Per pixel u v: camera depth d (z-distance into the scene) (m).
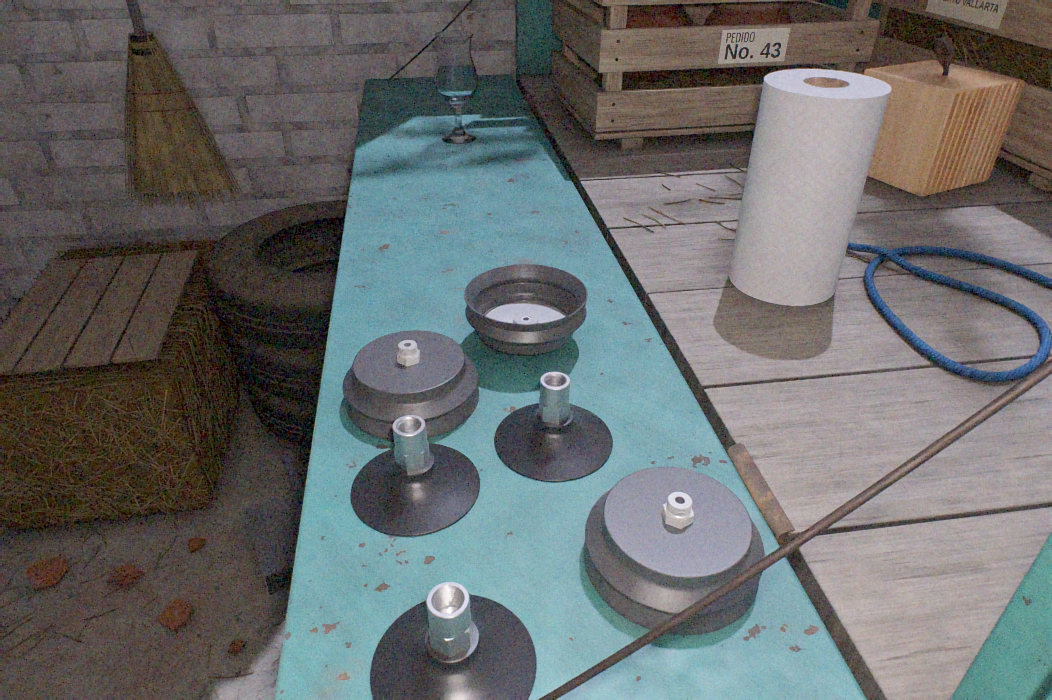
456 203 1.064
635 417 0.647
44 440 1.429
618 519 0.487
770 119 0.731
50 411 1.399
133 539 1.551
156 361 1.485
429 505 0.542
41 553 1.518
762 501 0.561
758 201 0.775
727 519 0.487
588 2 1.449
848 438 0.621
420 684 0.419
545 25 1.673
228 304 1.553
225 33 1.734
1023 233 0.978
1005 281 0.860
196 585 1.451
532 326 0.668
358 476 0.578
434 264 0.898
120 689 1.266
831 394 0.674
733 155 1.241
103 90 1.767
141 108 1.721
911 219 1.016
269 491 1.672
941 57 1.063
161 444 1.483
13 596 1.428
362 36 1.783
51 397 1.394
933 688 0.431
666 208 1.046
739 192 1.092
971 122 1.045
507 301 0.773
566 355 0.730
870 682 0.442
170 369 1.463
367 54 1.809
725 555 0.462
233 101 1.822
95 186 1.887
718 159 1.224
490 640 0.441
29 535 1.559
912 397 0.670
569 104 1.406
